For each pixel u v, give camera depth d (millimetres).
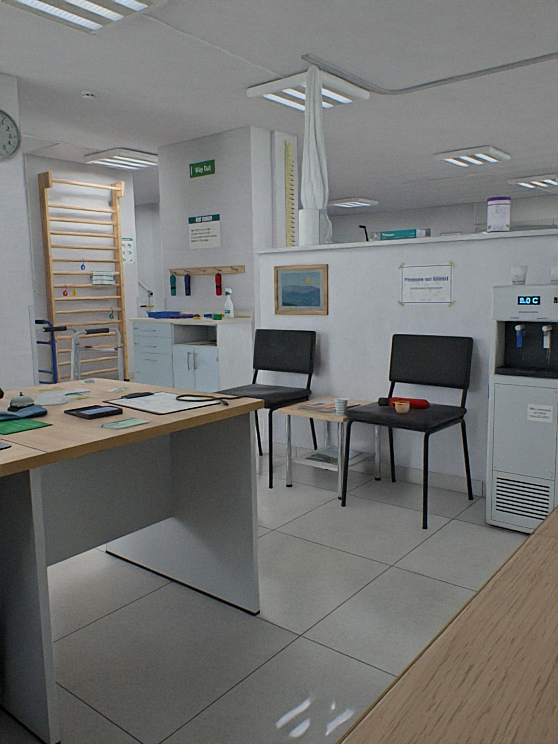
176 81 4135
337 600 2132
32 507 1380
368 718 271
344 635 1918
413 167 7380
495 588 383
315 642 1884
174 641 1904
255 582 2029
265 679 1712
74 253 6731
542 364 2619
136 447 2091
